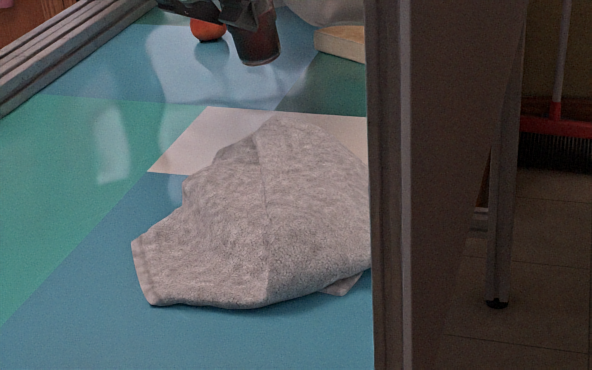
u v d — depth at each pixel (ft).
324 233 2.605
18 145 3.586
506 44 3.608
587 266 6.854
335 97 3.825
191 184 2.952
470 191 2.778
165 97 3.932
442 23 1.913
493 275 6.328
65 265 2.802
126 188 3.220
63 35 4.364
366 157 3.322
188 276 2.658
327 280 2.554
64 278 2.739
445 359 6.011
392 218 1.764
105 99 3.950
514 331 6.226
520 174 8.172
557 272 6.807
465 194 2.648
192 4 3.366
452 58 2.114
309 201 2.752
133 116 3.772
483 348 6.087
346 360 2.328
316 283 2.543
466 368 5.921
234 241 2.711
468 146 2.612
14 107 3.903
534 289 6.636
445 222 2.258
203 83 4.049
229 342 2.421
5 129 3.728
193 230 2.871
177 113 3.774
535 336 6.167
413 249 1.807
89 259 2.824
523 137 8.820
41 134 3.666
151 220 3.012
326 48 4.270
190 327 2.488
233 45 4.463
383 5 1.577
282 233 2.542
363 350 2.358
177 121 3.703
